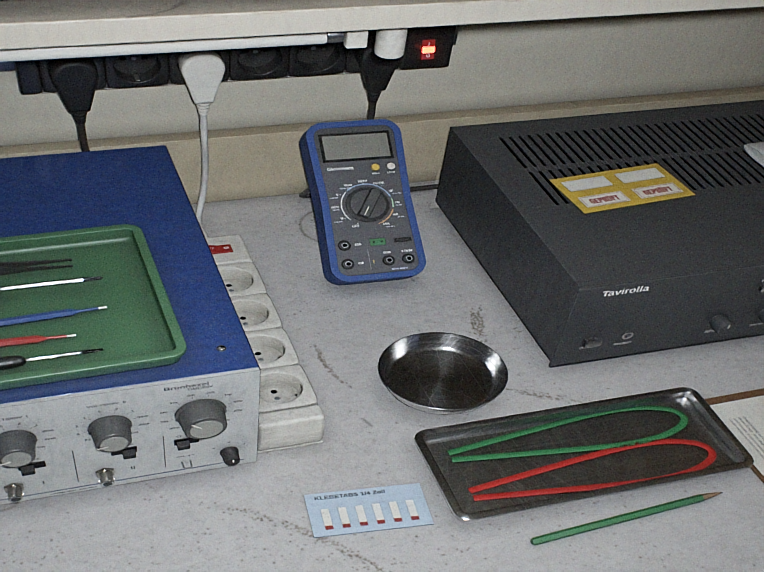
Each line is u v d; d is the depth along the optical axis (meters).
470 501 0.860
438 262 1.113
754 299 0.991
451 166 1.120
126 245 0.864
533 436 0.923
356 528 0.834
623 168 1.061
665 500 0.883
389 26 0.700
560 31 1.139
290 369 0.911
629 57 1.196
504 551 0.829
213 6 0.665
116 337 0.778
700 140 1.122
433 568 0.811
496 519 0.853
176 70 0.994
